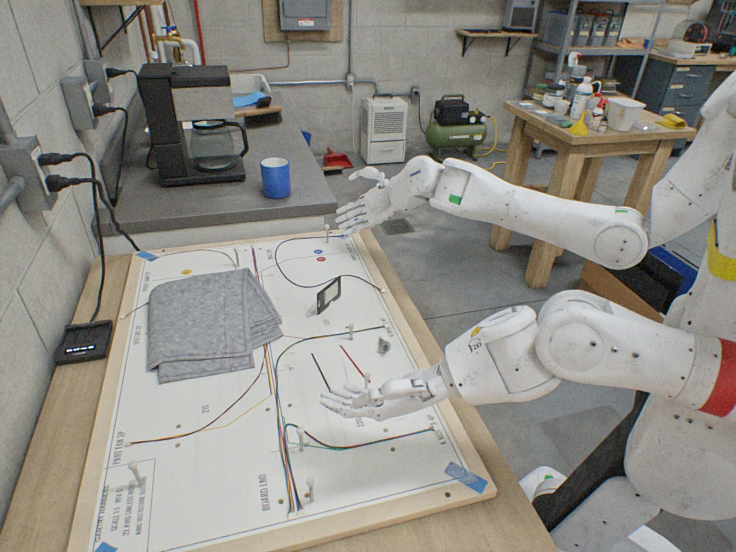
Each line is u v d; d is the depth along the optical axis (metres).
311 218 1.340
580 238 0.797
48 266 0.891
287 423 0.725
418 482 0.651
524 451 1.720
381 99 3.865
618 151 2.216
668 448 0.612
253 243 1.166
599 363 0.487
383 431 0.720
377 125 3.816
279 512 0.609
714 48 4.230
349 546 0.594
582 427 1.817
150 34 2.450
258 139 1.741
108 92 1.342
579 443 1.755
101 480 0.636
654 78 4.047
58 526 0.599
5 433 0.664
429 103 4.165
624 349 0.478
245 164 1.534
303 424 0.725
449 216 3.262
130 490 0.626
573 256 2.876
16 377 0.718
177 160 1.327
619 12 4.164
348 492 0.635
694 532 1.484
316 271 1.073
